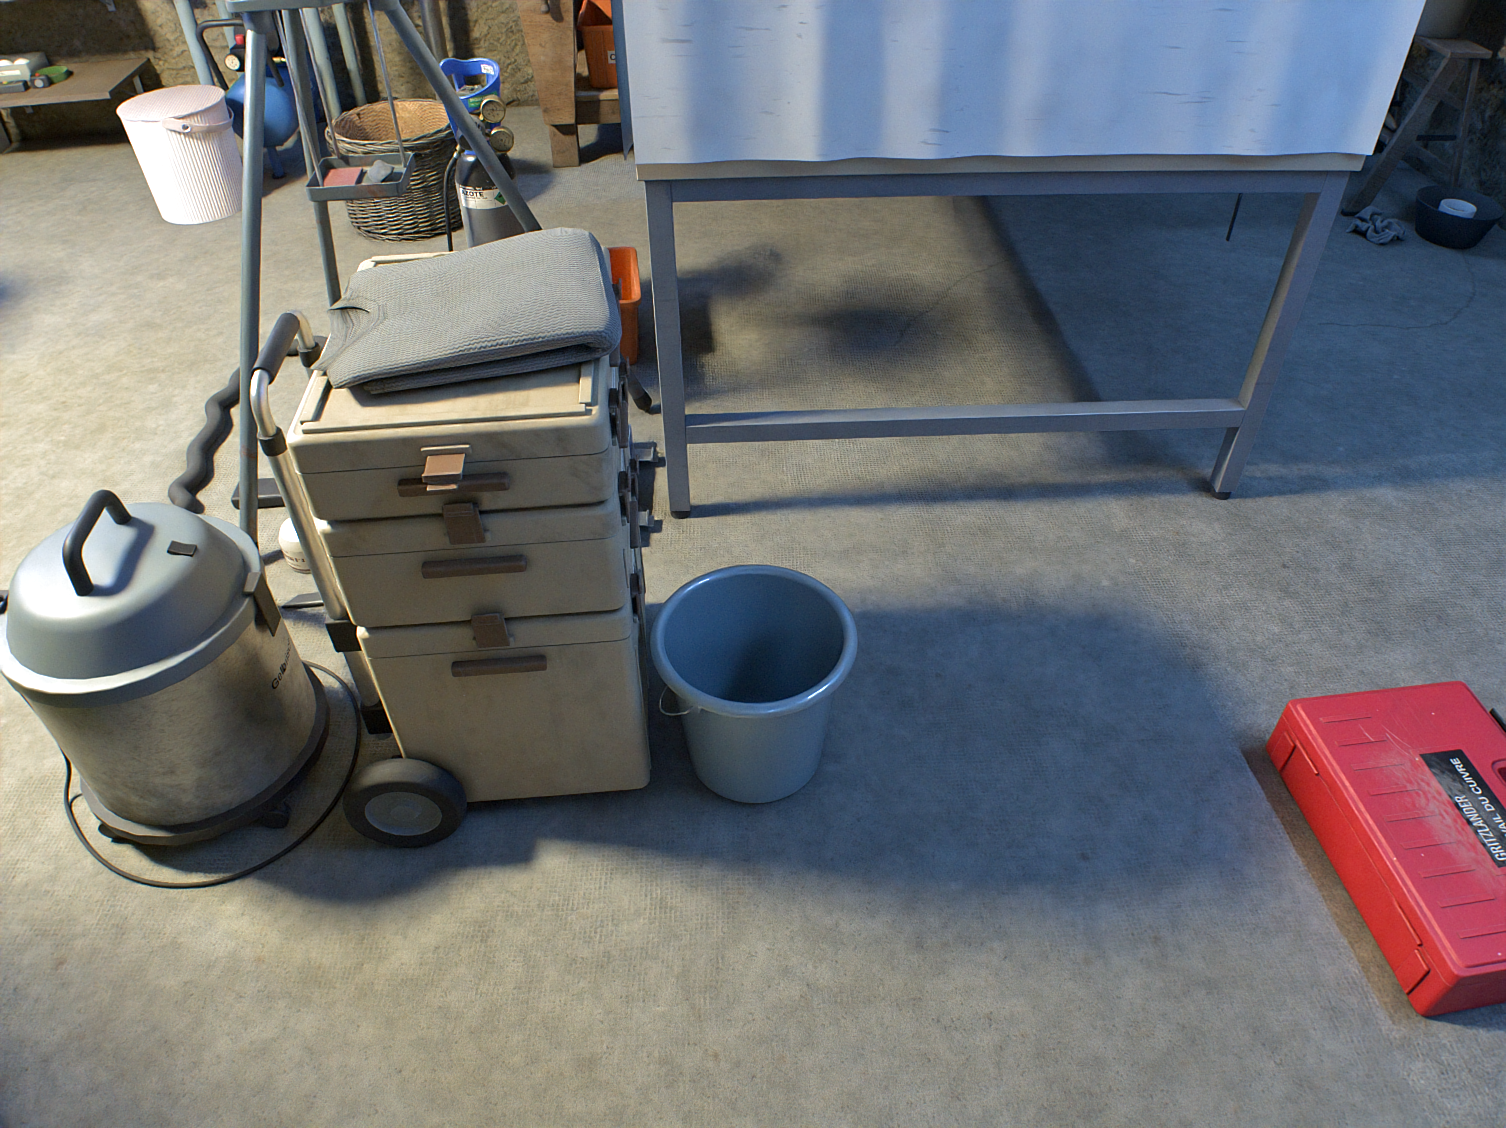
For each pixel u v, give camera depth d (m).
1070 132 1.553
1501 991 1.258
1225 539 1.993
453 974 1.349
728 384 2.421
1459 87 3.201
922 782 1.576
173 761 1.353
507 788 1.490
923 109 1.516
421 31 3.708
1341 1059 1.248
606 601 1.264
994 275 2.830
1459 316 2.665
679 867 1.469
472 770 1.455
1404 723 1.495
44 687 1.239
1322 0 1.436
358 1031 1.291
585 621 1.284
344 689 1.724
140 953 1.367
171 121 2.938
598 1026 1.297
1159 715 1.668
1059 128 1.548
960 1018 1.301
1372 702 1.526
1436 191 3.063
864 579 1.917
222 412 2.310
